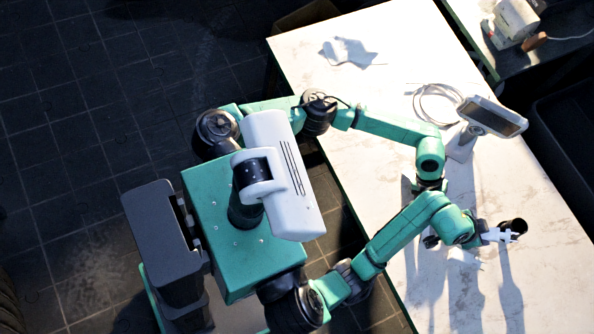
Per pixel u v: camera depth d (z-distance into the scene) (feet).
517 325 4.207
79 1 7.763
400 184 4.548
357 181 4.494
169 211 2.641
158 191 2.674
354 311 6.573
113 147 6.933
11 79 7.090
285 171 2.492
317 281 3.330
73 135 6.912
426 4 5.439
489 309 4.223
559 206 4.716
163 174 6.894
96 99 7.172
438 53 5.203
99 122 7.044
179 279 2.538
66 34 7.504
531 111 5.803
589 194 5.475
